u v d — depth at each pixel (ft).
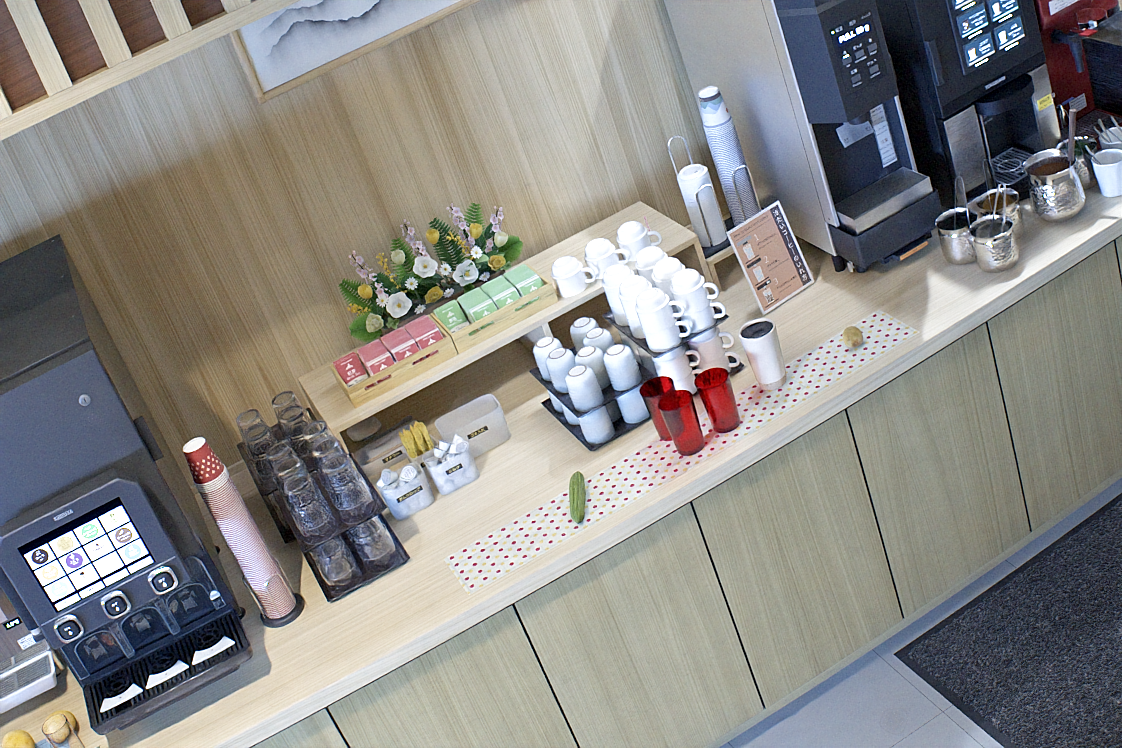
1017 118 12.644
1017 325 11.452
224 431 12.517
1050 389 11.784
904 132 11.959
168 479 9.795
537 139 13.069
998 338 11.399
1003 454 11.738
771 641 11.199
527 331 11.972
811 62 11.234
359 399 11.644
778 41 11.364
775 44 11.435
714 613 10.893
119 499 8.901
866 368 10.911
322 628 10.196
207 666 9.596
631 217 13.143
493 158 12.941
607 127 13.320
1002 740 10.598
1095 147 12.011
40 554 8.763
